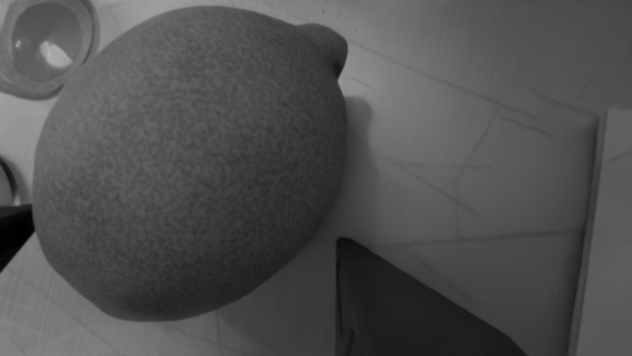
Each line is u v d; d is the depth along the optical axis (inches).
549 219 5.03
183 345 5.53
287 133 3.19
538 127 5.18
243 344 5.41
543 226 5.03
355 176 5.45
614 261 4.60
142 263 3.07
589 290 4.60
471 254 5.12
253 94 3.09
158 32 3.22
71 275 3.34
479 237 5.13
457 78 5.41
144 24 3.55
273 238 3.45
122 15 6.29
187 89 2.97
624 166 4.70
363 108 5.55
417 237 5.24
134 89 2.96
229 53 3.14
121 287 3.20
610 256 4.61
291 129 3.22
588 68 5.17
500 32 5.39
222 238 3.15
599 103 5.10
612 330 4.52
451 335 2.43
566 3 5.31
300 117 3.29
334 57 4.10
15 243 3.85
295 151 3.26
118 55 3.18
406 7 5.63
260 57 3.24
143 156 2.91
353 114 5.56
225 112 2.99
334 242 5.39
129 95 2.95
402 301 2.85
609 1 5.23
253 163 3.06
